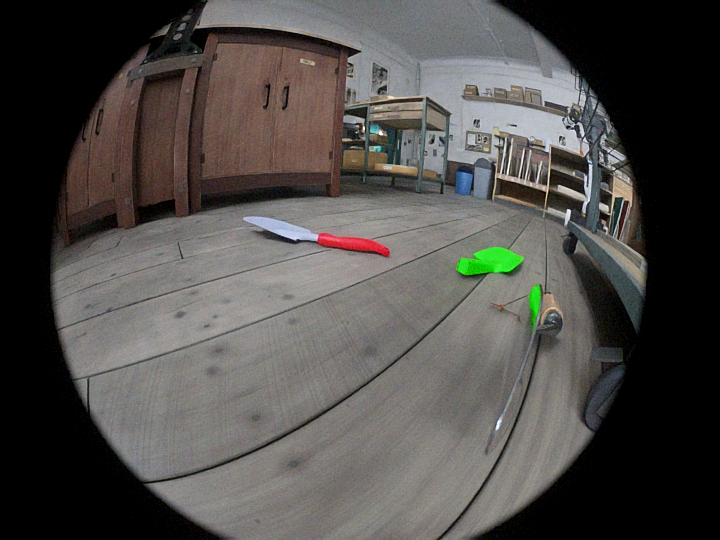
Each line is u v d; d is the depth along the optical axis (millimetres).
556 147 1633
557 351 207
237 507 72
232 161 890
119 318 208
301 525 70
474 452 119
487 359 216
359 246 484
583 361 175
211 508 63
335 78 992
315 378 196
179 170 698
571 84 2108
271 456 119
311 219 749
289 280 365
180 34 392
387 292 350
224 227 630
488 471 98
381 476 111
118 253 408
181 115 608
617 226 1203
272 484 98
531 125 3624
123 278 304
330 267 420
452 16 2261
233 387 172
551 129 3242
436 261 479
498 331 261
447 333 262
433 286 374
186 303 276
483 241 670
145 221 727
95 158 437
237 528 54
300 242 533
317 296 328
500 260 501
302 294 330
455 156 5468
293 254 464
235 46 631
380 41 3986
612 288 382
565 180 1933
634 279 90
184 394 149
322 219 755
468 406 163
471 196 2703
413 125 2086
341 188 1760
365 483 106
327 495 96
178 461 88
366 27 3434
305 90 939
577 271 496
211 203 1046
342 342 245
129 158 531
